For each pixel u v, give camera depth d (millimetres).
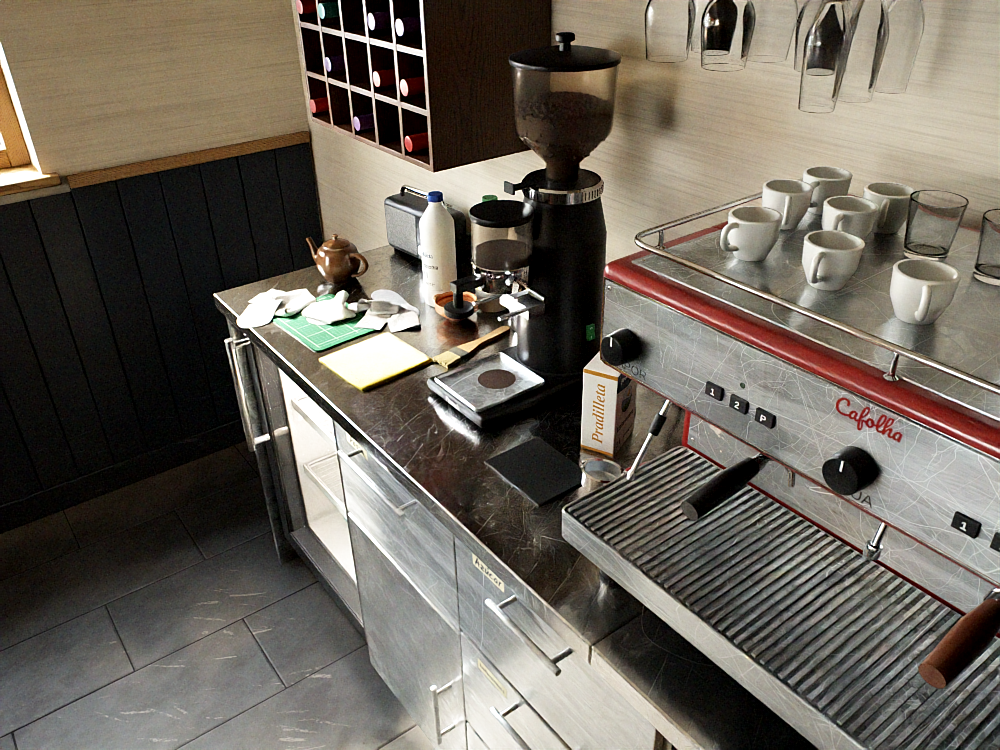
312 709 2084
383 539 1678
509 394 1562
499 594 1311
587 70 1319
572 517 1123
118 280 2583
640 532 1151
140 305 2657
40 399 2588
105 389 2700
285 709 2086
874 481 778
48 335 2524
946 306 816
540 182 1484
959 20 1053
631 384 1425
